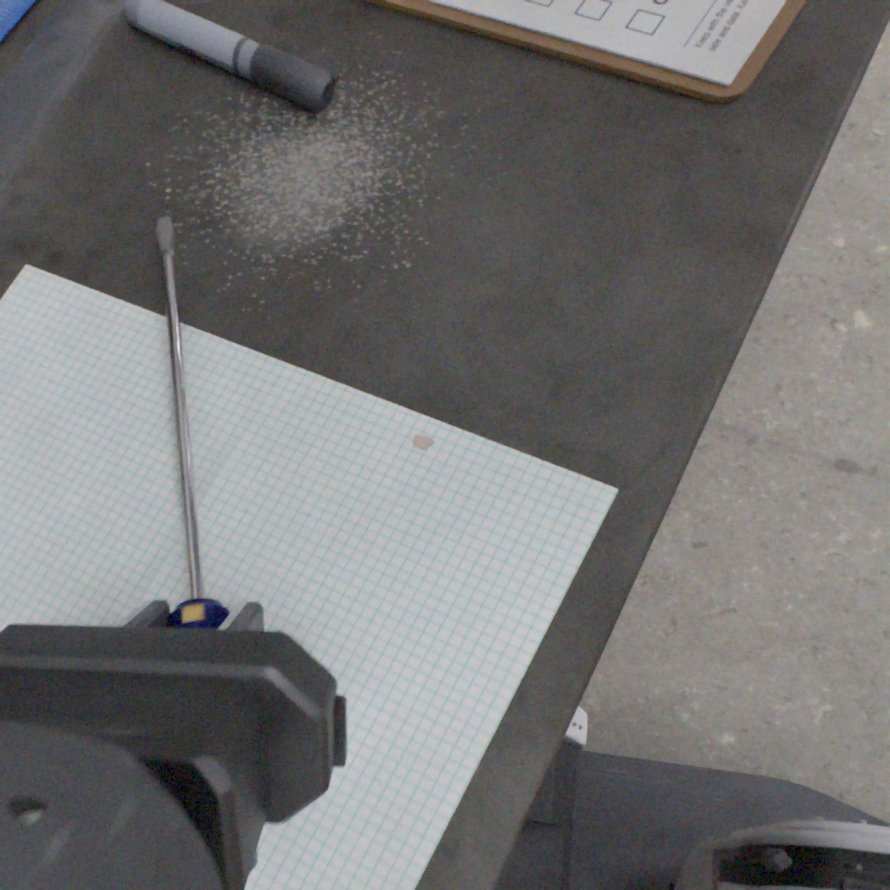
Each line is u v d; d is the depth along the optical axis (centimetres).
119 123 38.4
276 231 34.8
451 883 25.9
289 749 20.5
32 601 31.4
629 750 111.4
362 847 26.6
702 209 31.5
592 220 32.2
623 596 27.7
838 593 112.7
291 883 26.6
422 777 26.9
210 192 36.1
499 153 34.0
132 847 13.5
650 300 30.7
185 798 17.0
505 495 29.3
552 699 27.0
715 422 123.1
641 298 30.8
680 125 32.9
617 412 29.6
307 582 29.7
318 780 20.8
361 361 32.2
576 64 34.7
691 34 33.5
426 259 33.1
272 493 31.0
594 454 29.3
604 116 33.6
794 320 125.8
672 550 118.5
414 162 34.6
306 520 30.4
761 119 32.3
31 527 32.4
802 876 44.5
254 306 33.9
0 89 40.2
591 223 32.2
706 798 92.4
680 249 31.2
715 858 57.0
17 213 37.8
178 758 16.5
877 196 129.6
